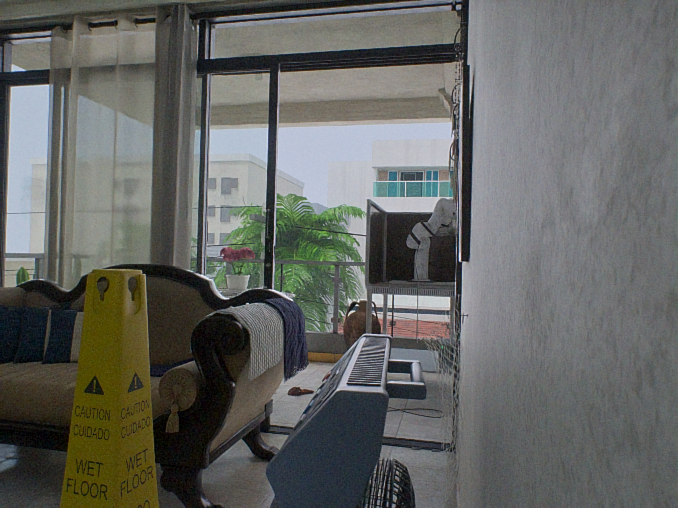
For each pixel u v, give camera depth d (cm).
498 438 51.6
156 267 263.9
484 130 90.6
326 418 49.1
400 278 433.8
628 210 15.0
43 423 200.8
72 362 241.0
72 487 125.4
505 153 51.9
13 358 243.4
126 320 127.5
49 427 197.7
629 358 14.6
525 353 34.7
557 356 24.4
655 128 13.1
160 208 279.4
